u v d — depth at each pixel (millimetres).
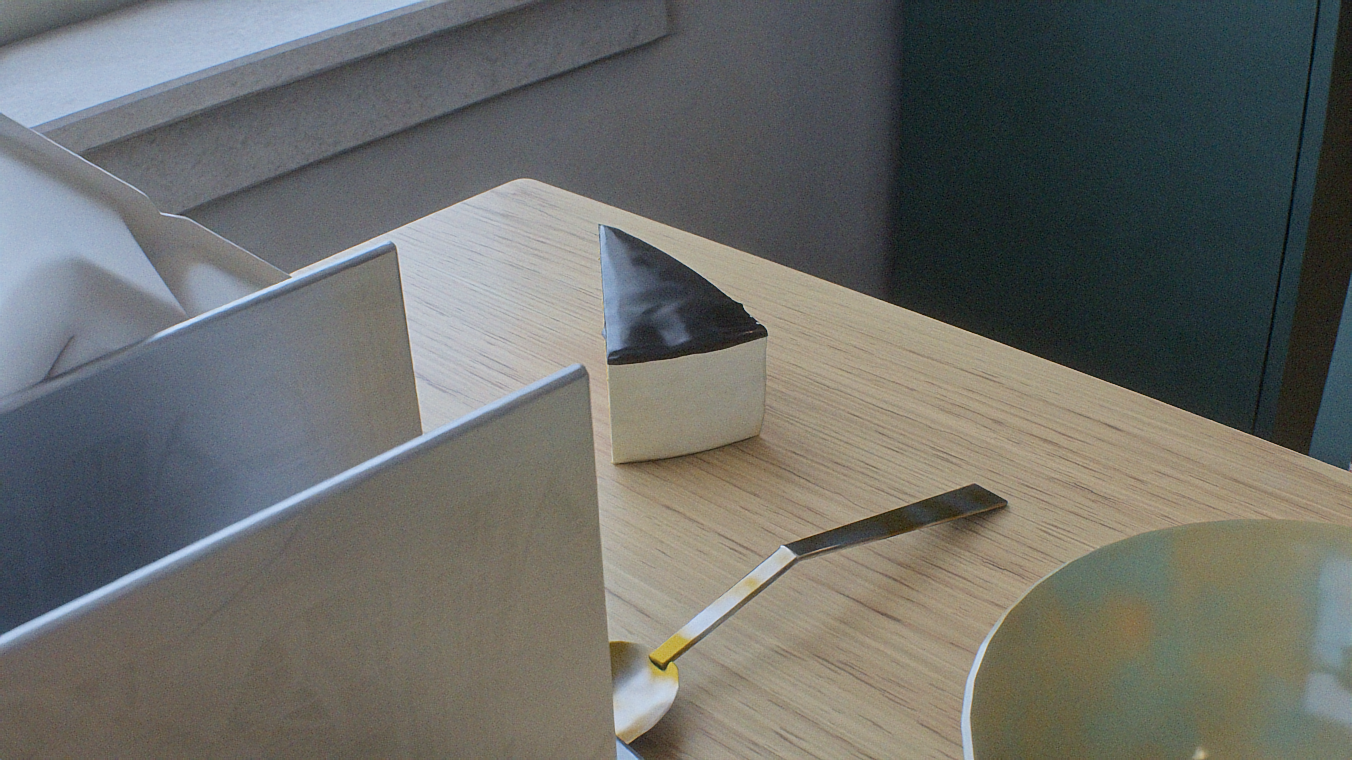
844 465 480
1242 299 1314
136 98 852
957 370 530
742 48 1311
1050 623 320
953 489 466
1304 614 336
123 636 232
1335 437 1008
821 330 559
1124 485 465
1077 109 1358
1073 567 325
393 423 339
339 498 250
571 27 1132
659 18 1200
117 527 301
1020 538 443
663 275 496
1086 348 1453
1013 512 455
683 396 473
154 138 898
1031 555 436
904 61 1471
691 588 428
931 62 1450
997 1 1372
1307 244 1254
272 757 263
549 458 280
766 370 534
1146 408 504
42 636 222
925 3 1428
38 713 226
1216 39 1236
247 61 902
